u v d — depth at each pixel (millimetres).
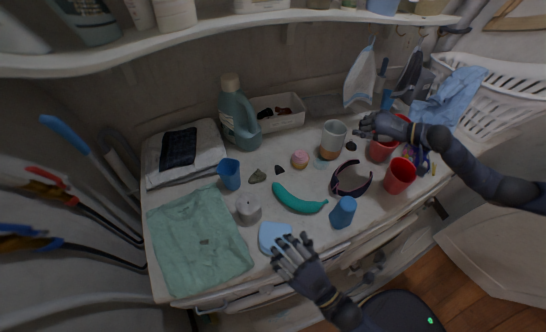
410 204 712
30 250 409
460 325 1047
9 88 484
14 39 339
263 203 669
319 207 635
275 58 848
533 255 907
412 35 978
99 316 495
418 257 1322
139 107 746
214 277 505
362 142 835
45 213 446
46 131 511
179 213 631
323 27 806
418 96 953
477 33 950
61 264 446
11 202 408
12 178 390
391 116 508
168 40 385
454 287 1163
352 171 745
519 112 687
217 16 479
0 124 441
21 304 390
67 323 437
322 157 786
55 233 452
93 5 380
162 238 561
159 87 731
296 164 733
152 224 588
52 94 562
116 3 475
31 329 397
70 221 494
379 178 724
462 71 751
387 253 1376
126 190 888
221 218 617
